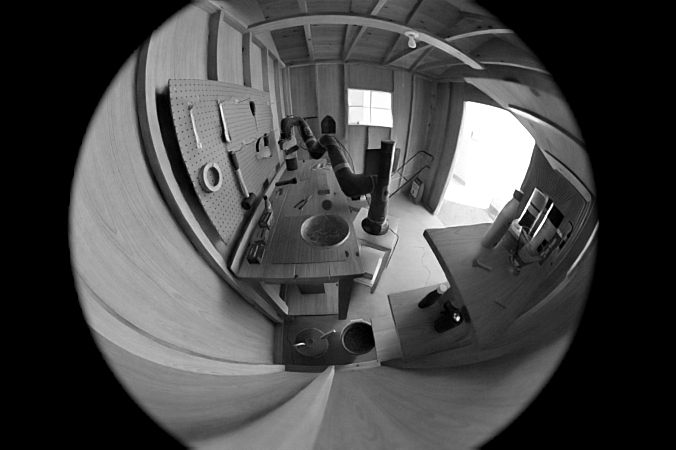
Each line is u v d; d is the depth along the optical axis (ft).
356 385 1.189
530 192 1.827
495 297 0.561
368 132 6.763
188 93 0.697
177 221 1.152
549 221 0.390
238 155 2.136
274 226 2.853
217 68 0.963
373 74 4.707
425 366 1.162
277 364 2.628
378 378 1.380
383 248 3.191
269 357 2.749
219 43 0.638
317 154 3.407
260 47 1.937
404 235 6.559
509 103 0.253
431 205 7.907
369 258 4.733
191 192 1.383
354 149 7.438
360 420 0.338
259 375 1.563
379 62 4.218
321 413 0.406
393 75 4.601
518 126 3.295
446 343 1.242
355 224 3.705
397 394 0.621
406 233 6.650
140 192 0.593
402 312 1.701
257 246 2.275
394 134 6.867
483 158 7.904
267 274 2.059
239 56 1.431
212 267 1.746
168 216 1.008
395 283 4.845
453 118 4.552
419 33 1.108
